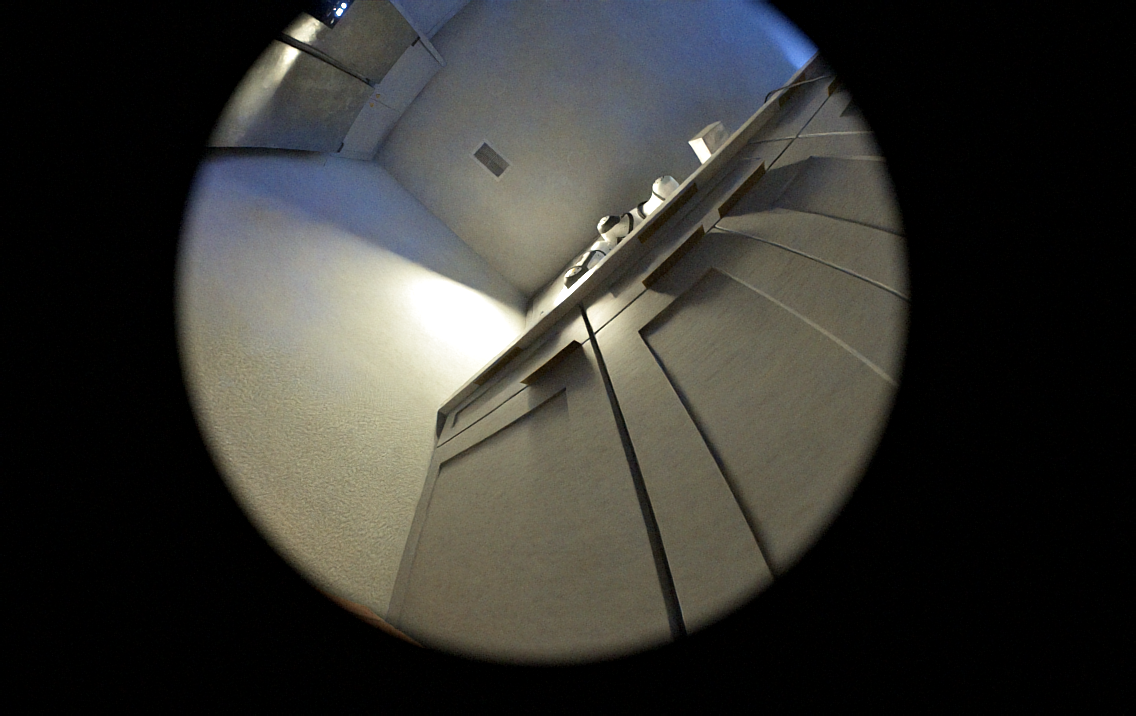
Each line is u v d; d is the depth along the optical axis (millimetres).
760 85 1350
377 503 391
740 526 94
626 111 1609
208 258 317
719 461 148
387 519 377
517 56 1410
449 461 503
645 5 1141
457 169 1802
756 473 117
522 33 1315
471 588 185
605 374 359
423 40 951
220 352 277
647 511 164
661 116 1610
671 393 232
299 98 573
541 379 464
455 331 1152
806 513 67
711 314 262
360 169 1404
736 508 106
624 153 1763
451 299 1315
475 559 227
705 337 249
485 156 1764
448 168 1794
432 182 1835
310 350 515
